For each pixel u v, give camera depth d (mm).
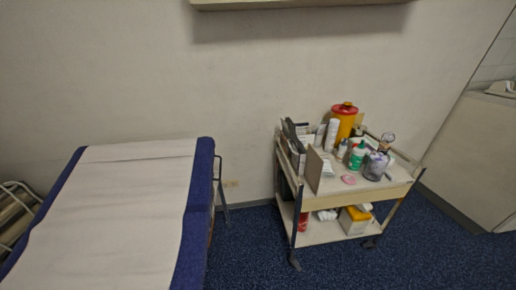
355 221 924
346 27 846
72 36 725
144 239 582
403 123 1223
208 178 717
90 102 872
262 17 779
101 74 813
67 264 542
